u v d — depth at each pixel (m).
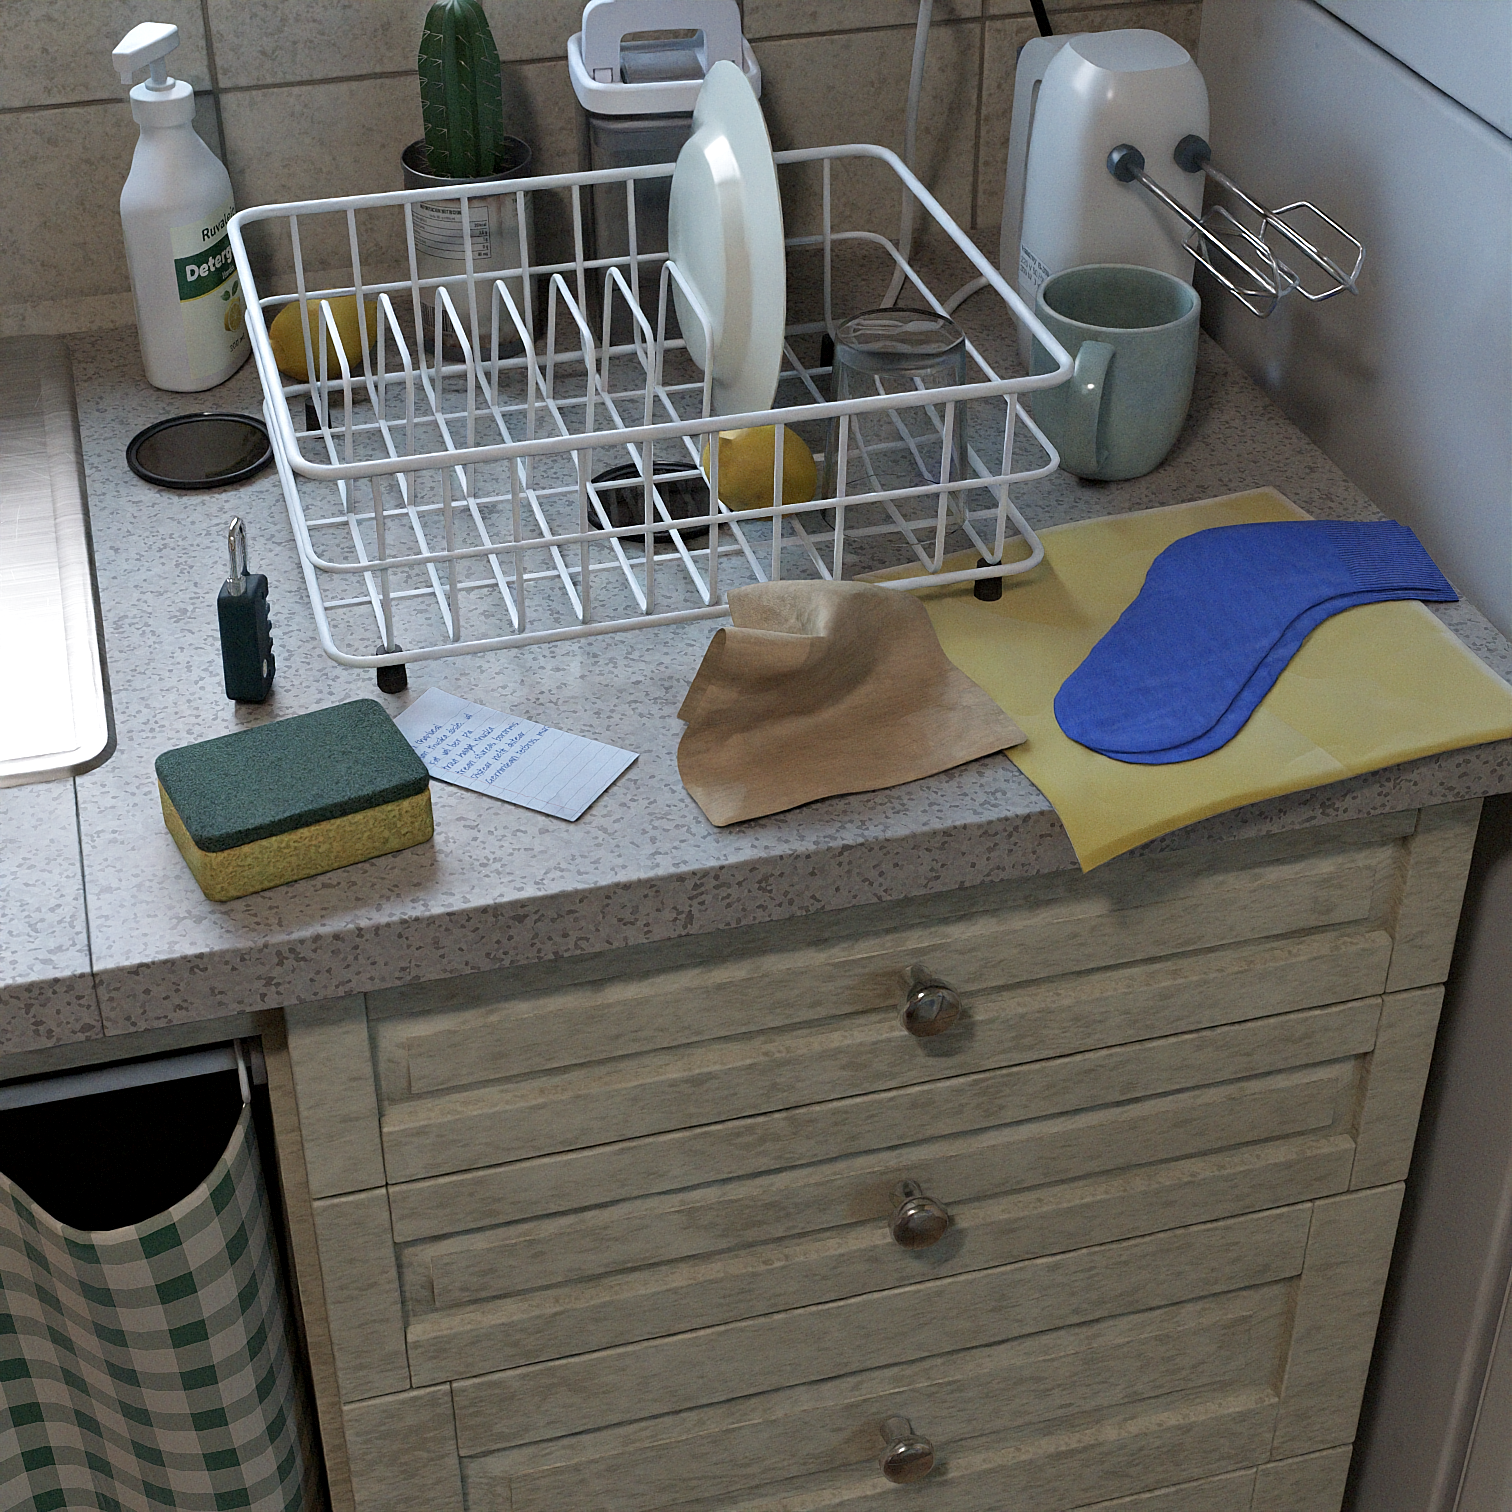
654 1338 1.233
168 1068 1.091
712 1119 1.157
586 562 1.129
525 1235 1.173
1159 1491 1.414
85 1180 1.826
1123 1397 1.360
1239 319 1.476
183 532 1.271
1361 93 1.294
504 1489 1.269
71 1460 1.240
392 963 1.024
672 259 1.309
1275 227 1.227
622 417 1.375
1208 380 1.412
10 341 1.445
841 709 1.134
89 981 0.988
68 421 1.363
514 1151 1.135
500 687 1.153
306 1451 1.266
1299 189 1.377
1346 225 1.331
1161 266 1.336
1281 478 1.317
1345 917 1.200
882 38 1.503
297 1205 1.144
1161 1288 1.313
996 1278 1.273
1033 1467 1.369
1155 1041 1.211
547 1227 1.175
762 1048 1.150
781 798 1.071
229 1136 1.839
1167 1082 1.227
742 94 1.214
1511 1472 1.372
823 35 1.494
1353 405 1.355
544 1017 1.099
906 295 1.506
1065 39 1.359
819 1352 1.268
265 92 1.420
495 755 1.105
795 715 1.117
